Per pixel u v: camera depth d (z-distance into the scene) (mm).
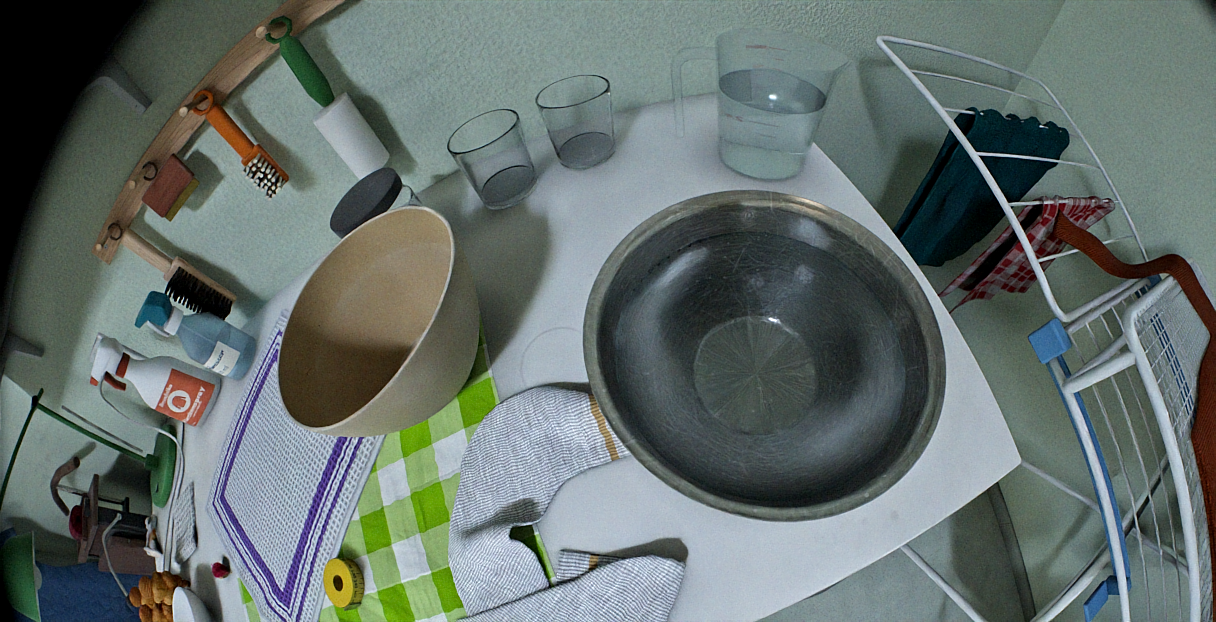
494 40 245
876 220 349
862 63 391
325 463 294
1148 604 208
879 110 498
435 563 275
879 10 287
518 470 289
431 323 191
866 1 273
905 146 604
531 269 339
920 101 477
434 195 379
